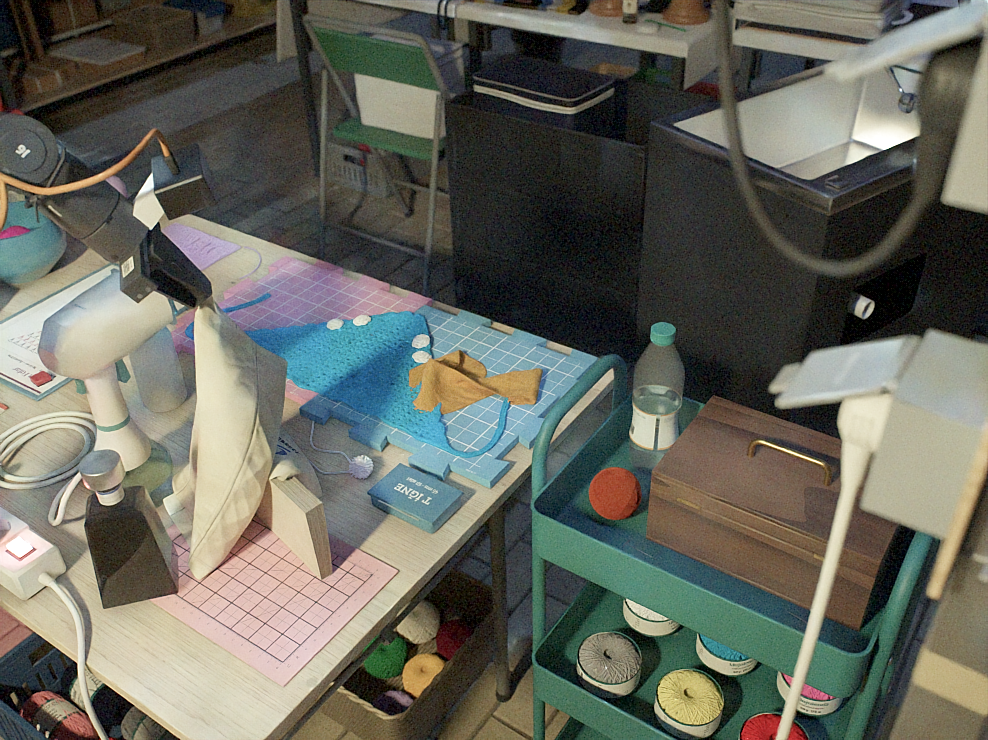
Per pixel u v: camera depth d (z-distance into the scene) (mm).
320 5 3494
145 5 4673
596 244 2503
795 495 1062
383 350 1389
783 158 2067
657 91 2614
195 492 1138
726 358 1890
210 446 1000
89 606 1037
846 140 2171
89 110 4382
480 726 1759
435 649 1885
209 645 991
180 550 1097
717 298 1848
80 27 4830
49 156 809
